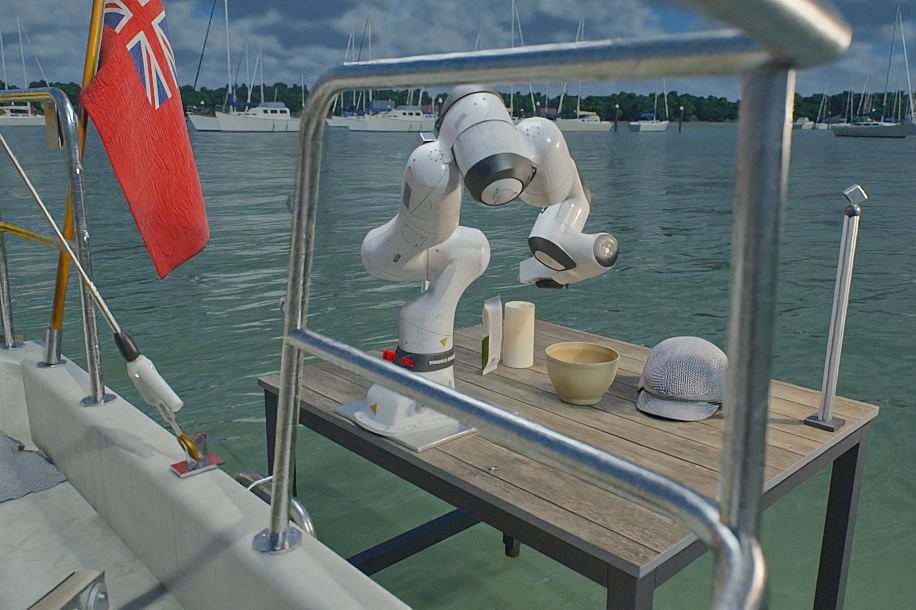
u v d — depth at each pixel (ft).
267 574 3.044
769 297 1.358
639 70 1.541
